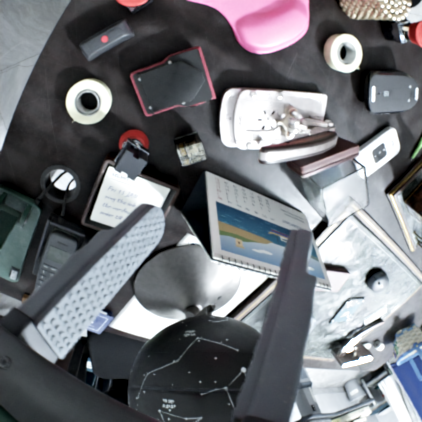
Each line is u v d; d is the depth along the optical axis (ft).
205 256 1.589
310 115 1.225
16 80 2.802
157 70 0.959
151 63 1.026
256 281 1.854
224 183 1.337
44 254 1.276
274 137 1.225
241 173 1.387
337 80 1.192
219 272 1.647
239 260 1.044
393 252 1.982
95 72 0.997
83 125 1.106
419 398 6.571
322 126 1.120
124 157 0.971
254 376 0.235
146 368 0.996
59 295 0.328
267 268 1.099
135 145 1.041
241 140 1.204
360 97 1.259
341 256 1.827
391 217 1.805
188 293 1.574
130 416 0.173
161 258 1.552
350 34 1.066
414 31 0.858
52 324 0.306
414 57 1.159
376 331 2.930
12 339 0.224
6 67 2.671
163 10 0.913
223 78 1.115
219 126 1.206
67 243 1.265
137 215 0.486
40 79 0.953
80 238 1.357
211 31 0.994
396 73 1.095
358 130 1.365
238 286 1.812
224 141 1.228
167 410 0.850
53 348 0.310
